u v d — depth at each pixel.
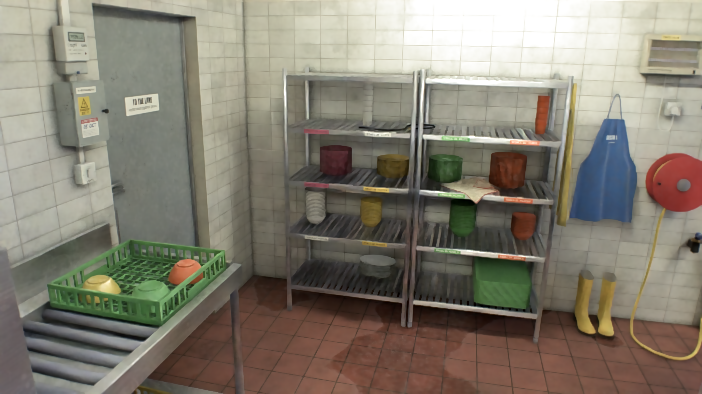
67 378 1.475
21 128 1.838
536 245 3.266
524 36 3.194
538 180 3.414
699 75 2.936
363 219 3.510
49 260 1.990
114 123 2.505
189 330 1.804
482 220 3.582
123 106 2.562
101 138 2.135
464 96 3.385
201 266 2.122
